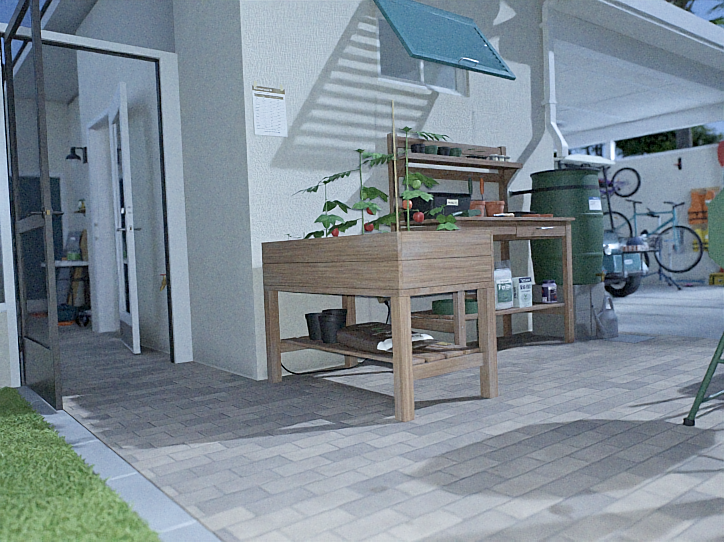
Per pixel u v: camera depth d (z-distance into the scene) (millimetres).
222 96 3613
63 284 8481
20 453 2219
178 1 4065
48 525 1642
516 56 4887
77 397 3199
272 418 2629
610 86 7853
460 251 2688
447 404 2745
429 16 4190
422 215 2682
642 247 6933
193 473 1992
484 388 2840
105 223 6127
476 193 4594
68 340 5620
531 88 5010
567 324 4316
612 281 7360
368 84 3944
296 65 3605
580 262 4496
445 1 4382
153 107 4552
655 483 1756
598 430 2274
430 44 3887
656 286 9320
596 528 1494
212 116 3739
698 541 1409
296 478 1910
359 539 1487
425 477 1874
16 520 1643
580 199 4480
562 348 4101
